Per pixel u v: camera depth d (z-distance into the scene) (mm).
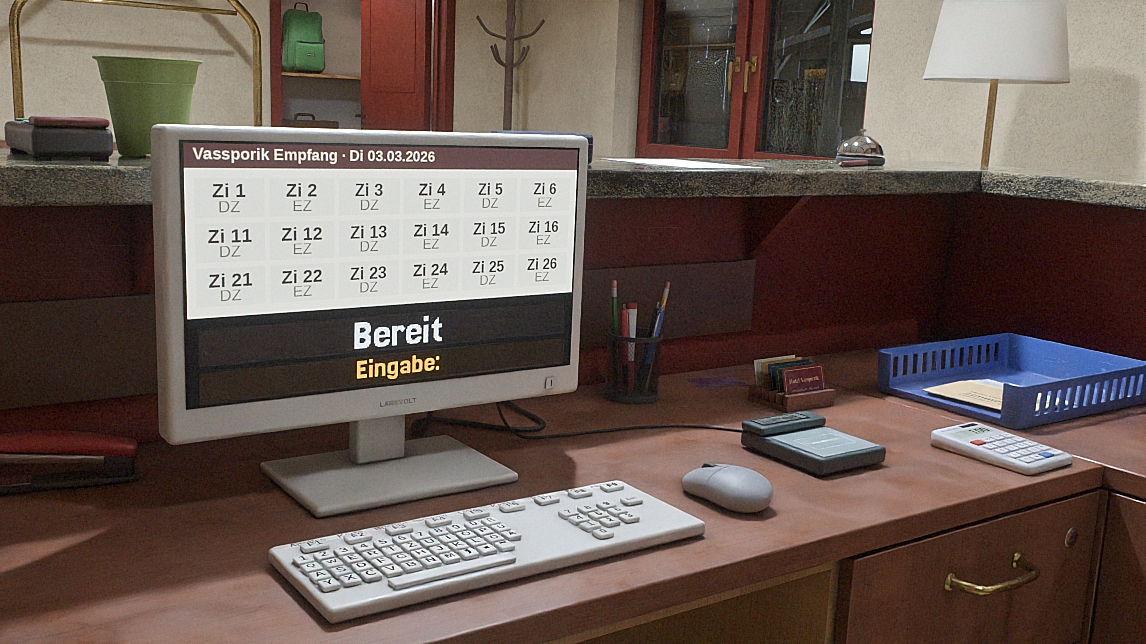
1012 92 3746
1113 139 3475
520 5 6169
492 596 960
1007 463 1376
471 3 5996
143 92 1245
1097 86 3505
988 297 2088
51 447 1160
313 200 1120
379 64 6567
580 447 1391
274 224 1101
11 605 909
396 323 1197
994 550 1309
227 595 941
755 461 1366
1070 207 1942
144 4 4700
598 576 1010
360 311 1171
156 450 1311
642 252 1727
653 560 1052
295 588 960
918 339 2158
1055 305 1979
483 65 6104
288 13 6913
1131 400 1714
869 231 2020
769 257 1887
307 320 1139
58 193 1088
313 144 1110
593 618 968
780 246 1897
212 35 5258
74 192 1096
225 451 1317
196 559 1011
